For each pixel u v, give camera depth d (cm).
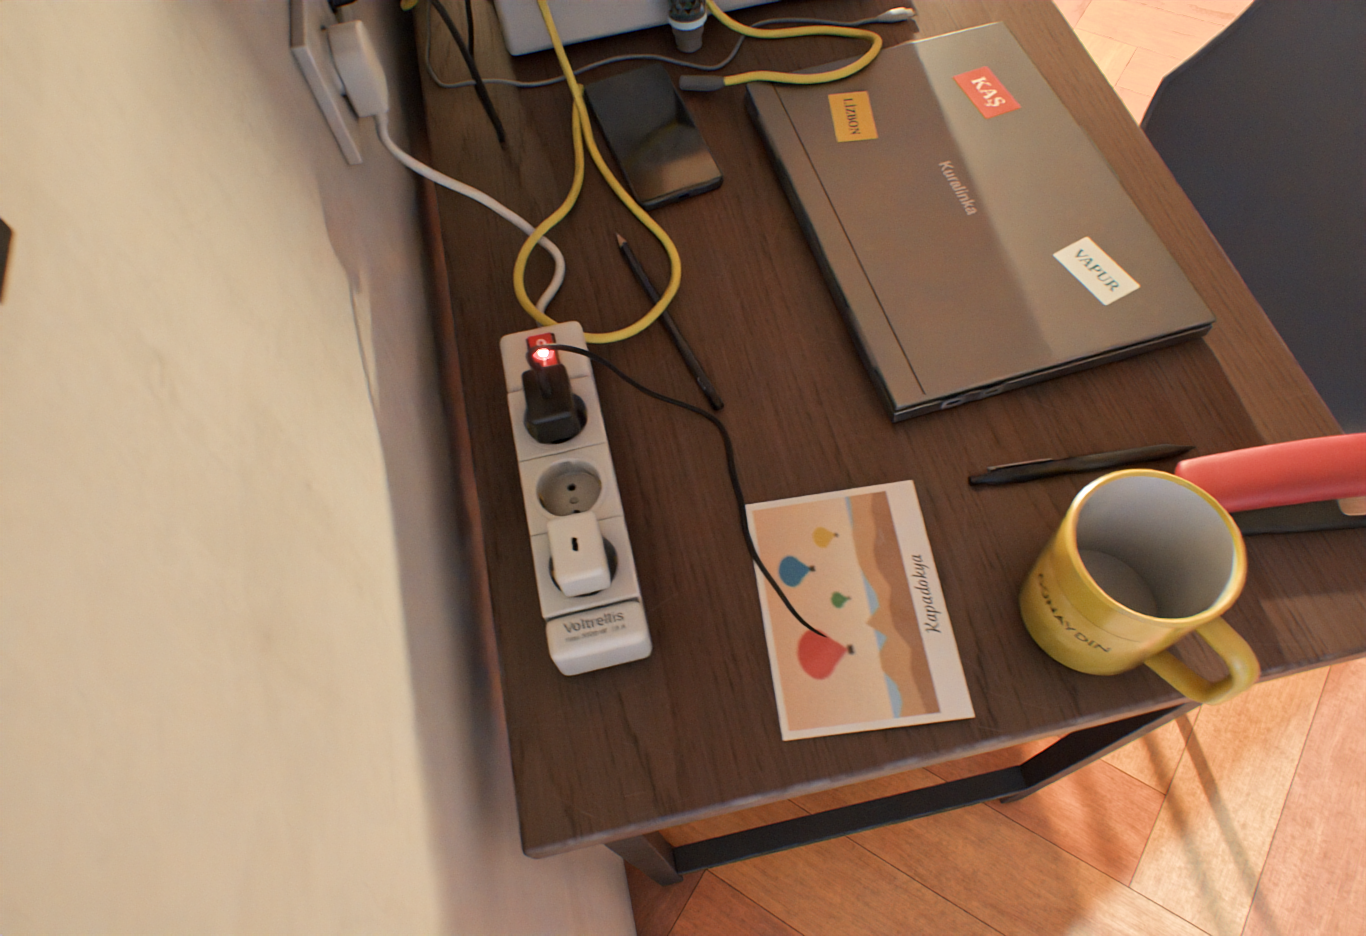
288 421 34.9
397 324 57.4
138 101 28.1
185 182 30.3
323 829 29.7
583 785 49.0
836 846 115.9
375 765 35.8
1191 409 56.7
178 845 21.3
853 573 52.9
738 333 62.2
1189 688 45.6
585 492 54.6
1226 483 49.3
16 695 17.2
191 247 29.7
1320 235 74.6
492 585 54.9
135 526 22.7
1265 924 107.9
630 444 58.8
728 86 73.6
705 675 51.3
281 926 25.3
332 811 30.7
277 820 26.6
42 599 18.6
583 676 51.8
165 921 20.1
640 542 55.5
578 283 65.4
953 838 115.2
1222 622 41.9
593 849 91.7
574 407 52.9
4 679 17.0
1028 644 50.7
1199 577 45.8
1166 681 46.8
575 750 49.9
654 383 60.9
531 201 69.5
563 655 48.3
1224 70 77.7
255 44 41.2
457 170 71.6
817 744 49.1
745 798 48.1
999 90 68.0
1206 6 183.1
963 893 112.2
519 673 52.2
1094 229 61.2
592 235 67.4
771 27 76.6
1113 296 58.6
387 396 50.7
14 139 21.3
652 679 51.4
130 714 20.7
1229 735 118.1
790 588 53.0
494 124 67.0
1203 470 50.0
